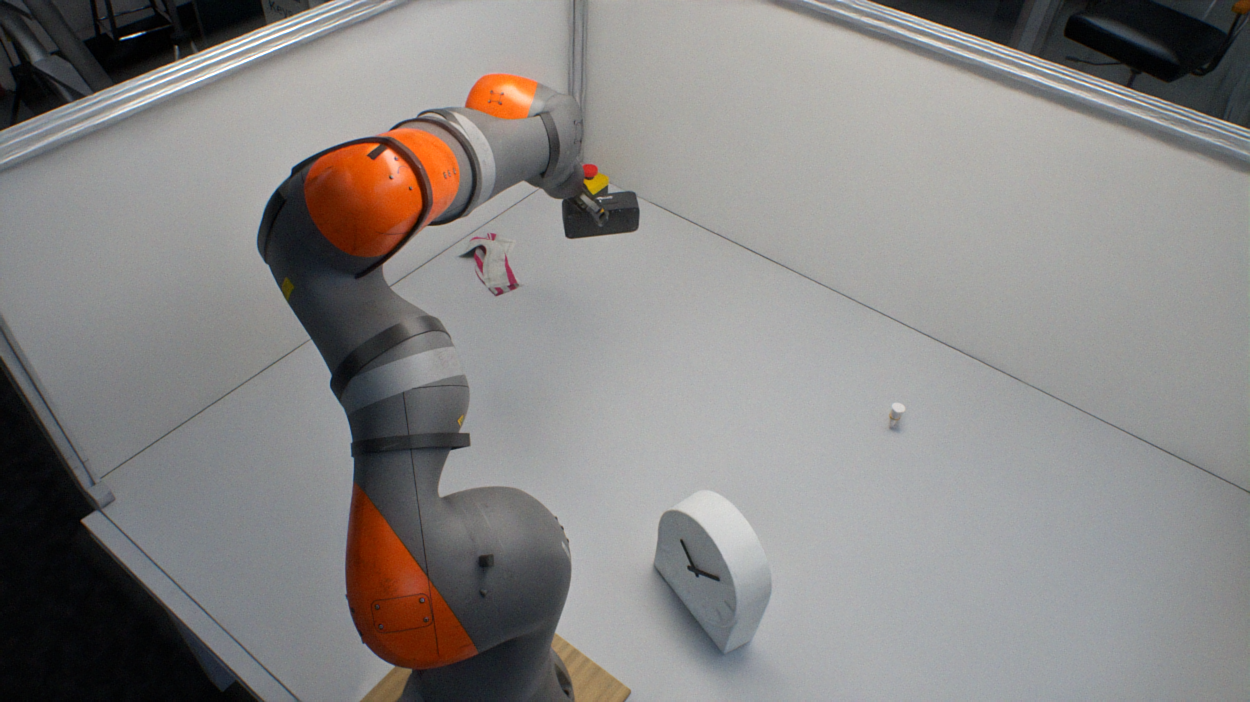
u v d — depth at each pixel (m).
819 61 1.636
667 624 1.333
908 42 1.512
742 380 1.707
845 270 1.867
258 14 2.951
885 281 1.819
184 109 1.279
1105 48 3.486
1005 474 1.576
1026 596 1.400
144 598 2.099
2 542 2.182
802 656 1.308
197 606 1.313
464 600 0.876
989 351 1.757
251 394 1.613
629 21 1.854
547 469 1.529
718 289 1.897
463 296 1.836
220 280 1.478
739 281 1.920
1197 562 1.462
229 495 1.454
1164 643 1.352
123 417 1.444
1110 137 1.394
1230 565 1.461
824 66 1.635
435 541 0.884
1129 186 1.417
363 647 1.280
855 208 1.766
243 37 1.302
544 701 1.114
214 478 1.476
